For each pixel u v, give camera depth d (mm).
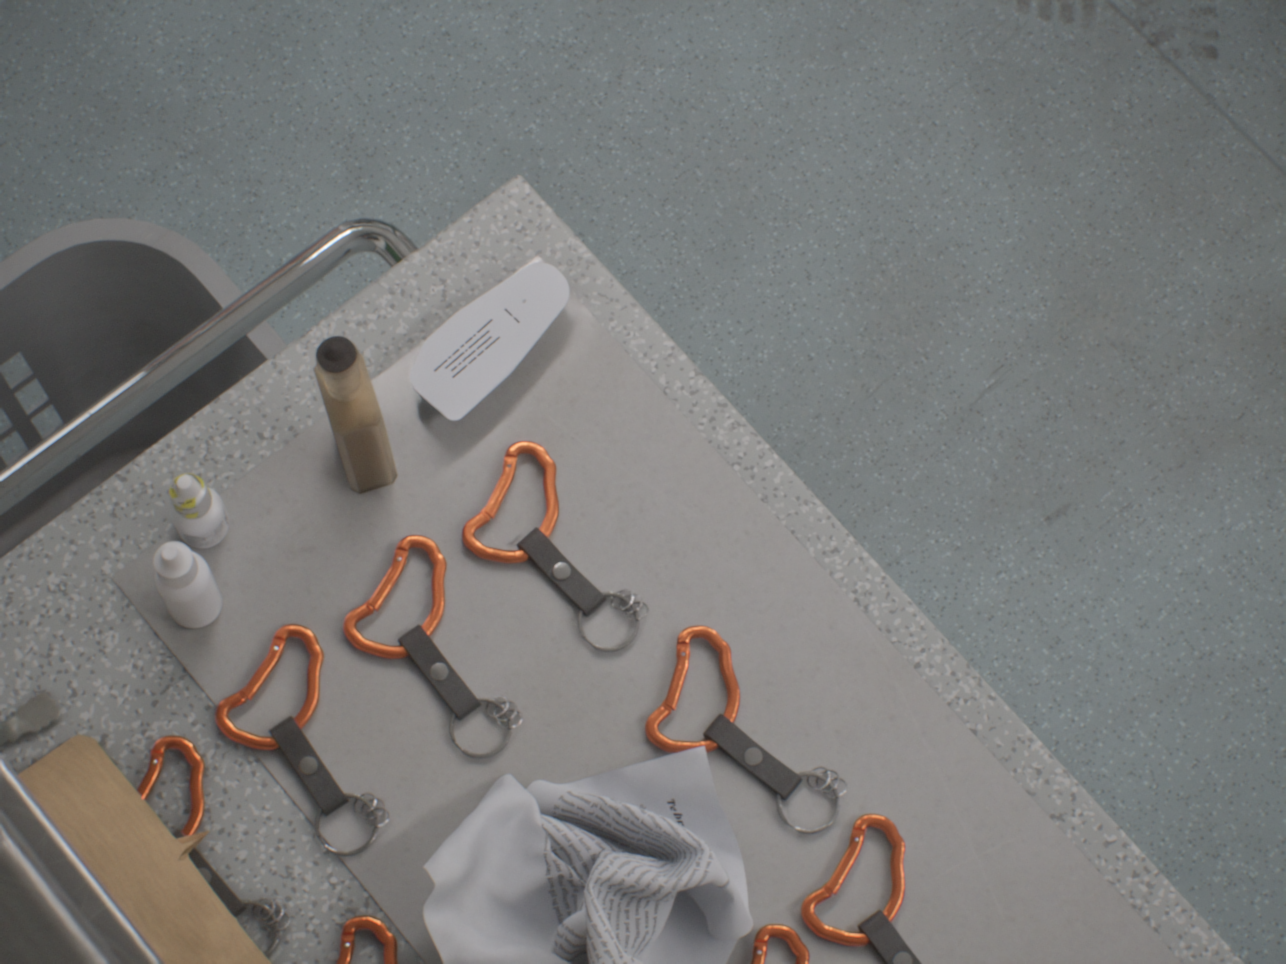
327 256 1494
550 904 1265
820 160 2412
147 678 1318
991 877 1283
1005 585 2280
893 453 2320
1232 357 2348
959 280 2373
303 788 1298
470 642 1322
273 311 1490
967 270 2376
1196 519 2299
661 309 2365
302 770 1295
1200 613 2271
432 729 1308
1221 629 2267
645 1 2466
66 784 1280
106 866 1257
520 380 1368
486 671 1317
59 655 1322
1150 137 2419
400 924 1276
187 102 2433
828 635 1323
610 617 1326
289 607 1329
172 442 1358
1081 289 2370
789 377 2343
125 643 1324
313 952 1273
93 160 2414
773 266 2378
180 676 1318
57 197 2402
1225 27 2456
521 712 1311
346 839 1290
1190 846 2205
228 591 1331
